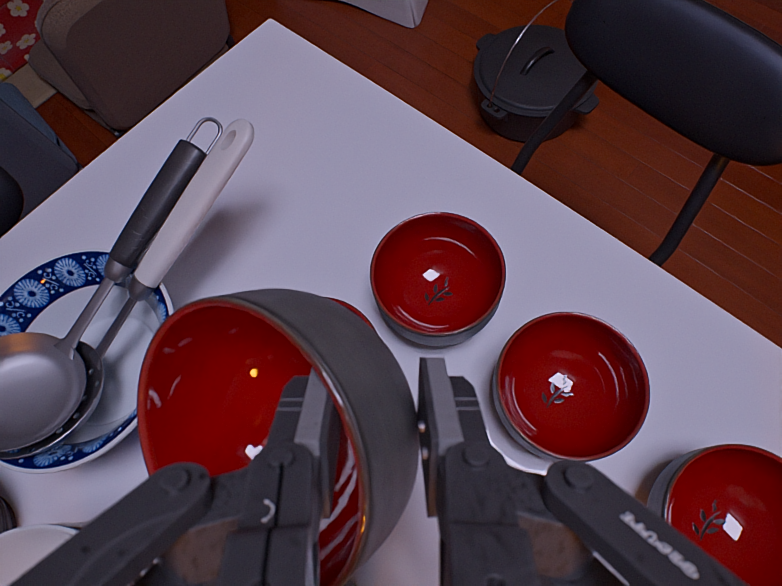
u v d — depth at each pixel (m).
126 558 0.074
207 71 0.492
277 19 1.524
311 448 0.103
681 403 0.335
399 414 0.131
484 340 0.364
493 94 1.142
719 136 0.512
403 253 0.367
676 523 0.297
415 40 1.438
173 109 0.477
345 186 0.425
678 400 0.336
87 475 0.351
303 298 0.140
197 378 0.172
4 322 0.338
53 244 0.430
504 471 0.094
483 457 0.095
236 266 0.405
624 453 0.326
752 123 0.487
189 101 0.479
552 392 0.337
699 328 0.353
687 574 0.074
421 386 0.129
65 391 0.326
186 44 1.276
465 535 0.074
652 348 0.351
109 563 0.074
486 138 1.284
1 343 0.319
